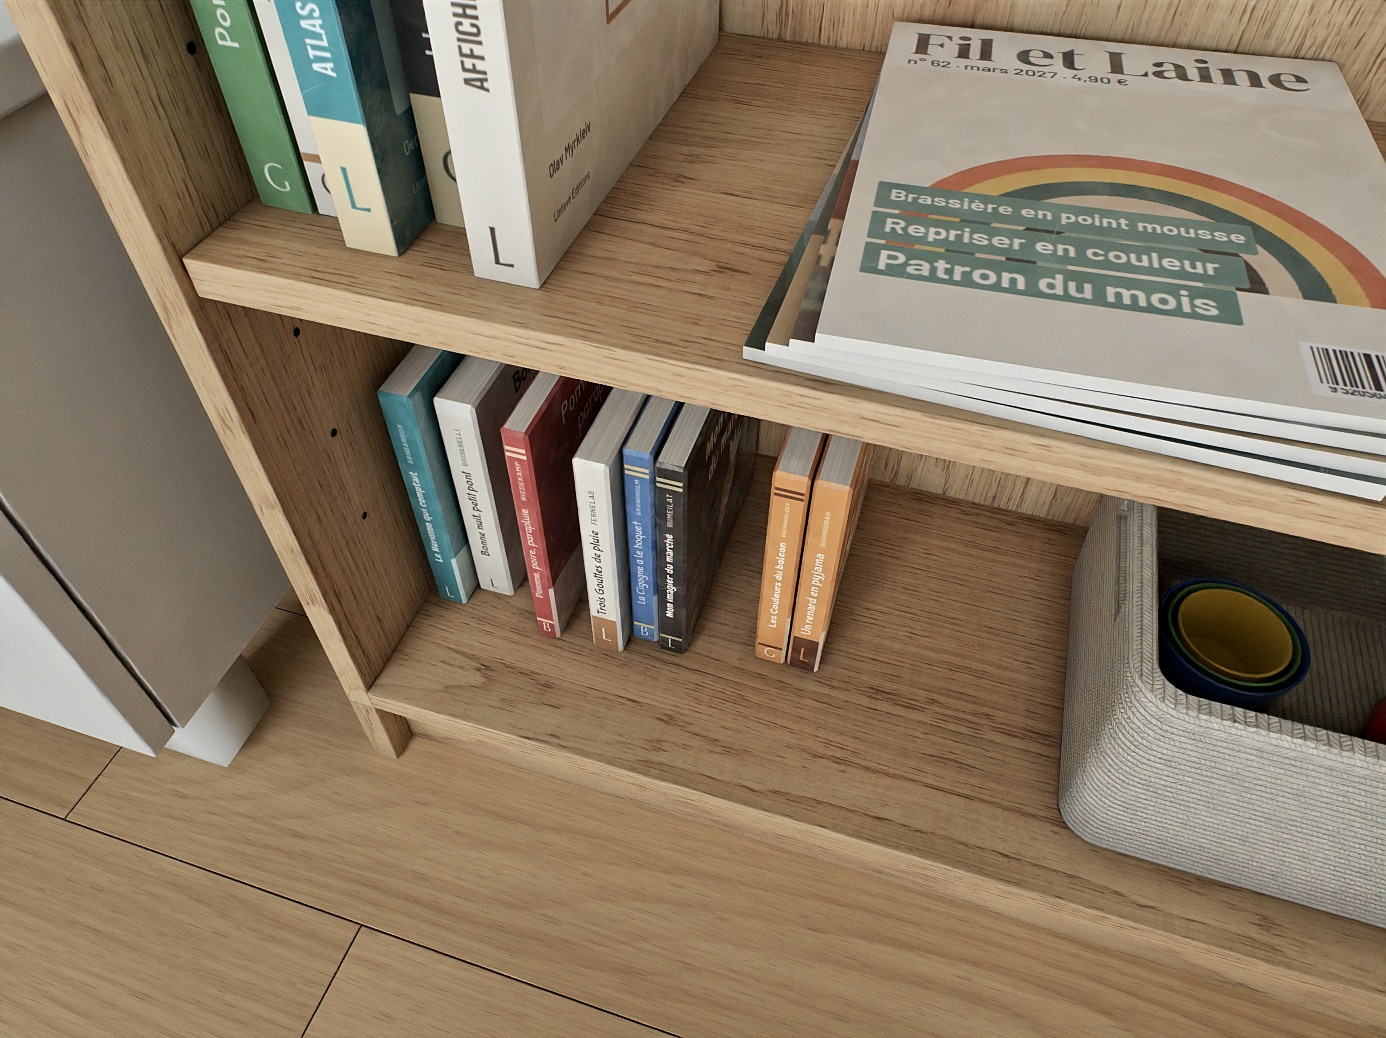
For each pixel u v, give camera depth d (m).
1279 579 0.623
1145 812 0.485
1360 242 0.335
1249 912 0.508
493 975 0.566
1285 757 0.415
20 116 0.364
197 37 0.351
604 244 0.375
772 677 0.602
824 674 0.604
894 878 0.599
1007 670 0.608
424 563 0.627
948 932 0.585
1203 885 0.518
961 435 0.313
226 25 0.336
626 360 0.334
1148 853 0.516
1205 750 0.429
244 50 0.341
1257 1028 0.551
